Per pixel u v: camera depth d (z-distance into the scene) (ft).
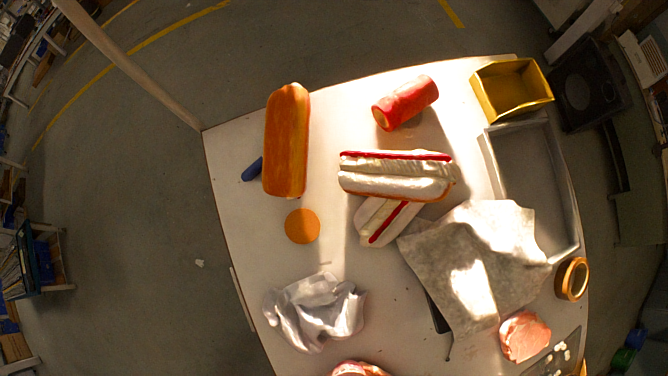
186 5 4.674
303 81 4.304
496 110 1.586
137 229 3.930
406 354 1.381
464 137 1.571
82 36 4.821
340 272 1.455
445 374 1.354
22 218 3.548
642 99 1.919
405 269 1.457
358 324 1.316
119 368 3.457
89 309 3.641
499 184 1.401
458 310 1.230
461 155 1.554
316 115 1.584
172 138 4.165
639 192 2.714
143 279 3.803
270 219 1.495
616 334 3.410
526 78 1.579
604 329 3.514
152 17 4.667
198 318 3.732
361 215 1.357
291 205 1.507
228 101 4.256
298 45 4.418
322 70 4.336
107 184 4.045
